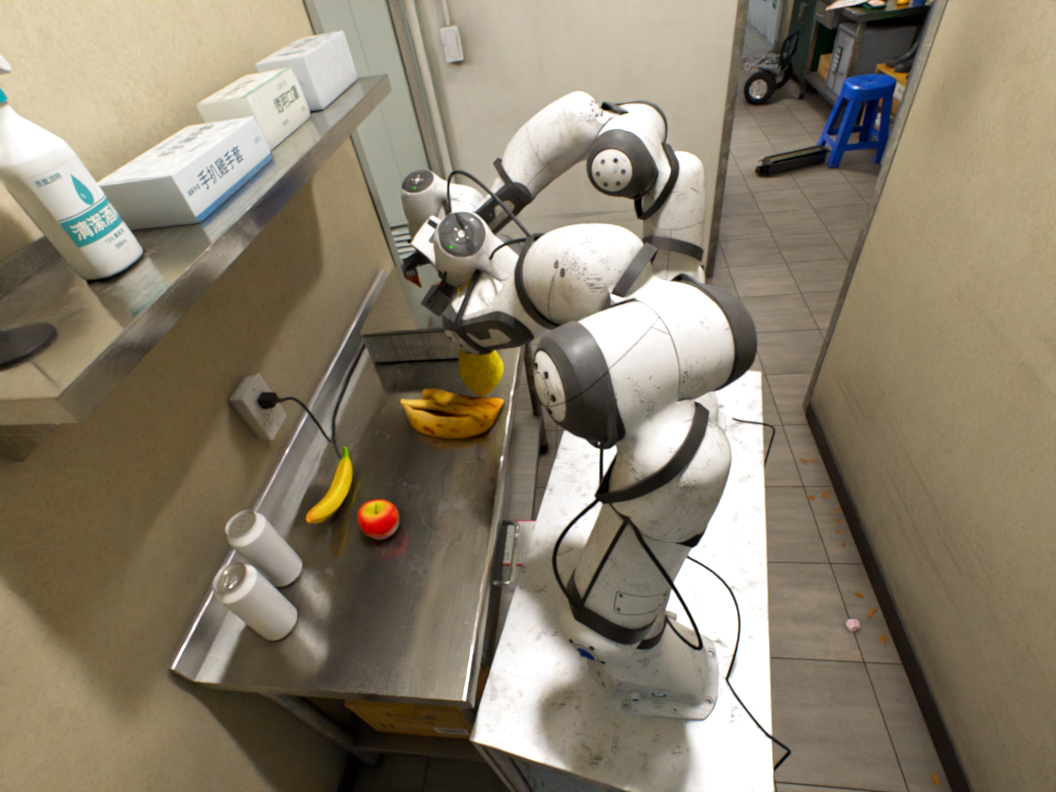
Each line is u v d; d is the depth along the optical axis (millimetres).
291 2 1258
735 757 807
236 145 785
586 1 2062
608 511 559
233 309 1030
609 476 559
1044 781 973
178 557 881
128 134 813
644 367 445
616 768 819
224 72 1026
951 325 1194
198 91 958
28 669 652
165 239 689
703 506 478
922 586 1339
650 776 806
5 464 634
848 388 1718
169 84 894
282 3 1222
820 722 1371
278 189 792
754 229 3152
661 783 798
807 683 1438
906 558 1408
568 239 519
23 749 643
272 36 1181
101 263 611
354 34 2141
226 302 1012
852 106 3330
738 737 824
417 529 1027
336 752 1353
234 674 877
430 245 888
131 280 613
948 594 1236
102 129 771
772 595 1619
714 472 456
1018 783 1036
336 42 1116
